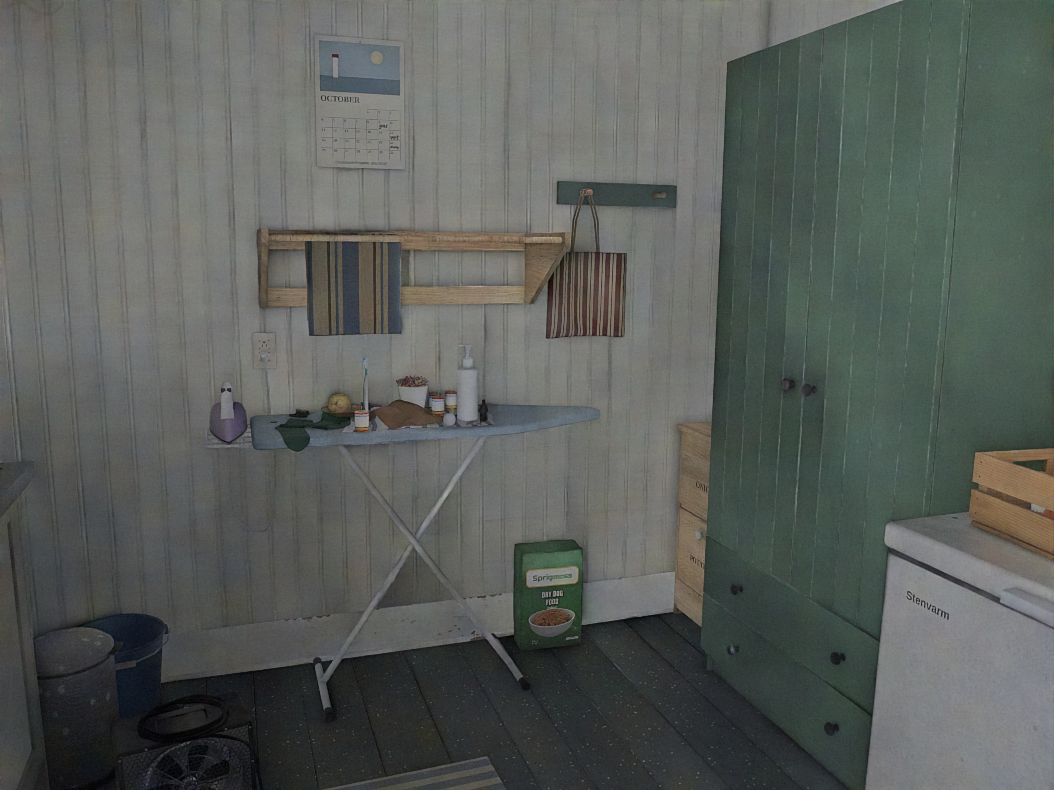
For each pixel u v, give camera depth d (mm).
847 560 2161
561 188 2946
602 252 2991
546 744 2457
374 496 2653
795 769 2340
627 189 3026
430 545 3018
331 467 2861
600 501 3210
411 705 2661
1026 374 1947
